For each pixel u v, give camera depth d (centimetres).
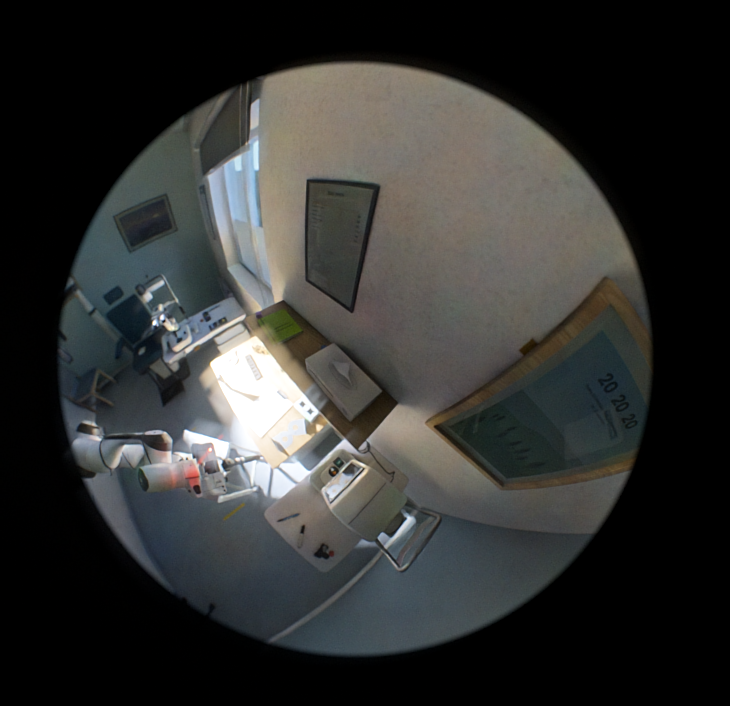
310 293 55.6
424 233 22.0
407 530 106.7
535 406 21.3
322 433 122.3
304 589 68.7
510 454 29.8
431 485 76.5
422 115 8.9
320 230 35.5
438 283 25.6
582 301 10.2
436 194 16.8
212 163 41.7
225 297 223.2
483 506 50.7
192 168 78.2
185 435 74.7
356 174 21.4
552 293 13.2
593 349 10.6
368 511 39.9
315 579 77.2
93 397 85.6
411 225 22.5
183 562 49.1
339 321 52.9
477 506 54.3
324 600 63.8
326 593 69.0
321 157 21.9
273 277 70.1
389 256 28.9
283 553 88.2
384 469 86.1
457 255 20.7
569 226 7.5
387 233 26.2
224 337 134.4
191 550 61.1
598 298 7.7
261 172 33.9
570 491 17.2
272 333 60.2
